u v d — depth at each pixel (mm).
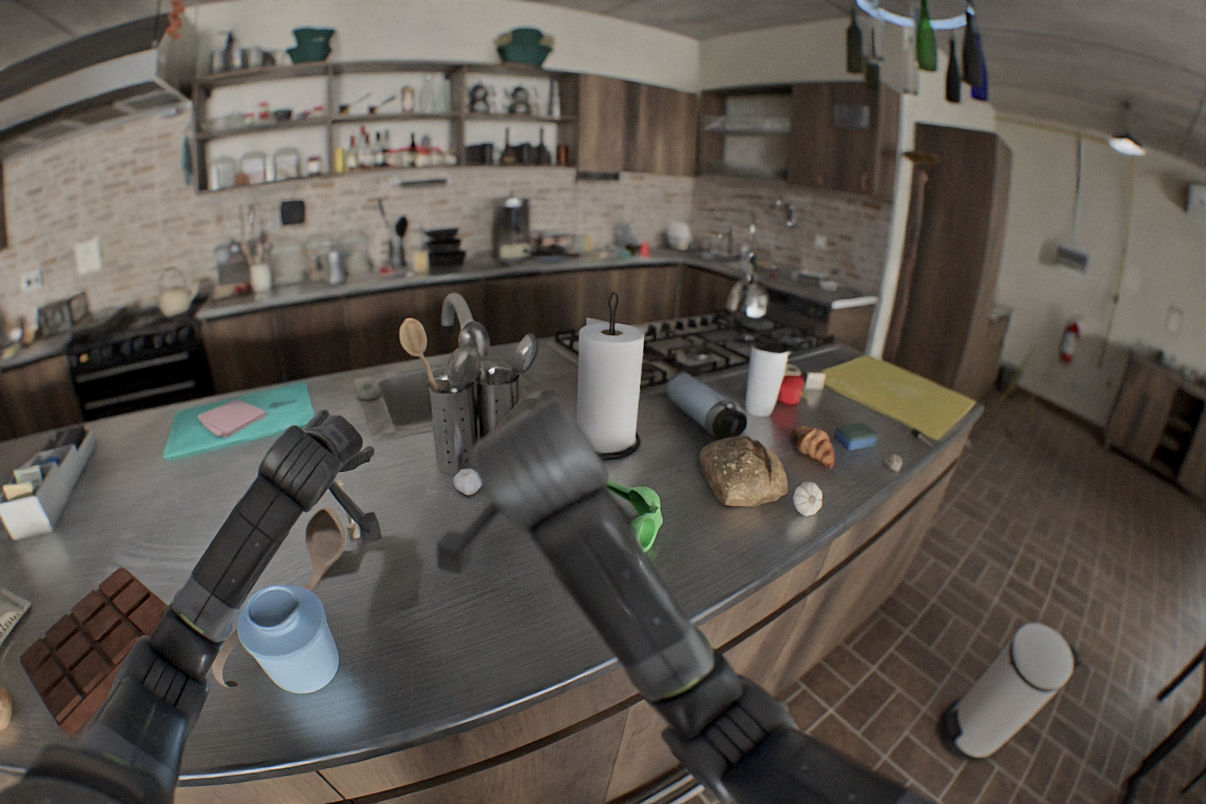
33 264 1735
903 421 1116
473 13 2657
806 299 2635
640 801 986
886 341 2893
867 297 2674
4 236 1494
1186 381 1637
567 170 3450
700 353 1468
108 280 2114
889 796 168
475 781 566
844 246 2888
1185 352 1737
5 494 507
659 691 310
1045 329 3204
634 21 3150
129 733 173
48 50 1025
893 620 1501
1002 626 1321
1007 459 2499
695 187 4033
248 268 2556
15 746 177
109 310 2089
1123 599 1144
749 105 3258
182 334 2019
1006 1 1219
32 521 528
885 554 1153
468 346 786
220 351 2209
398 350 2743
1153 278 1987
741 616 732
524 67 2690
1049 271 3054
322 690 459
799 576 802
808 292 2650
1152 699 575
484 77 2873
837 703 1214
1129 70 977
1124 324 2372
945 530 1948
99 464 797
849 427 1033
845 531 845
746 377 1381
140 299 2280
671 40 3402
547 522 304
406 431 1047
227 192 2372
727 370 1411
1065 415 3075
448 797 556
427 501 828
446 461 890
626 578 304
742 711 315
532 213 3449
